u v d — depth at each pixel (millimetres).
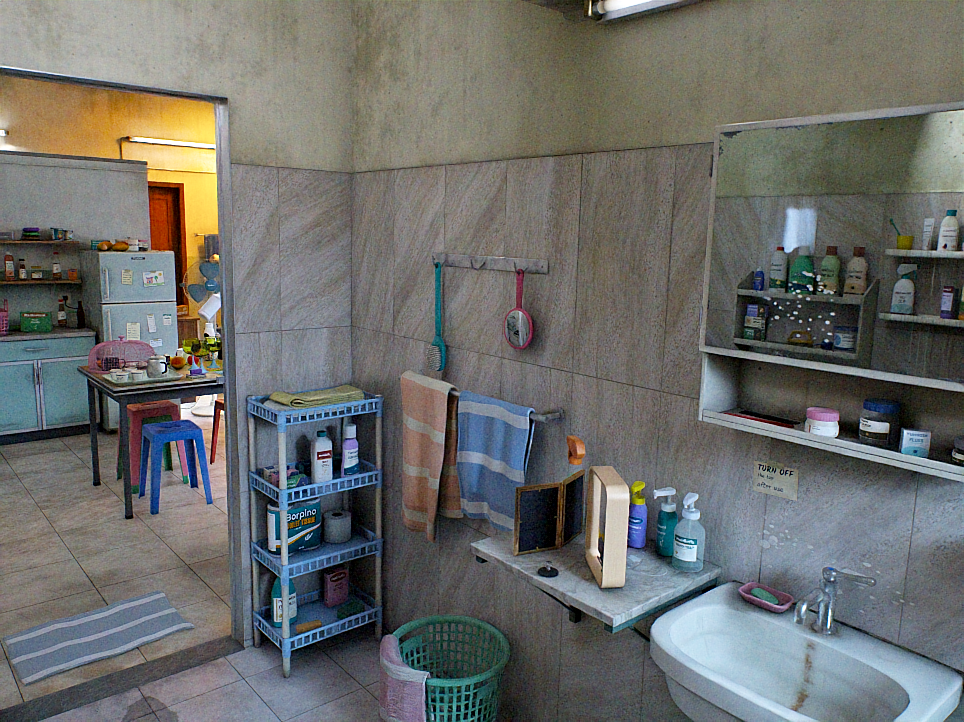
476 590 2556
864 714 1444
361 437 3052
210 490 4435
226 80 2590
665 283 1859
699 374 1807
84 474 4903
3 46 2172
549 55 2100
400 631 2421
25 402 5506
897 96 1431
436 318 2533
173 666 2787
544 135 2142
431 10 2482
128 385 4084
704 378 1629
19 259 5643
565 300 2122
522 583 2370
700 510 1839
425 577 2786
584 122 2025
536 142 2168
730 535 1781
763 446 1696
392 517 2926
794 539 1658
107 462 5161
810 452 1613
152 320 5852
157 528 4062
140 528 4056
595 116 1994
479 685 2487
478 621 2487
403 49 2618
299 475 2731
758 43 1633
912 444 1354
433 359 2535
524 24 2163
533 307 2223
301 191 2815
